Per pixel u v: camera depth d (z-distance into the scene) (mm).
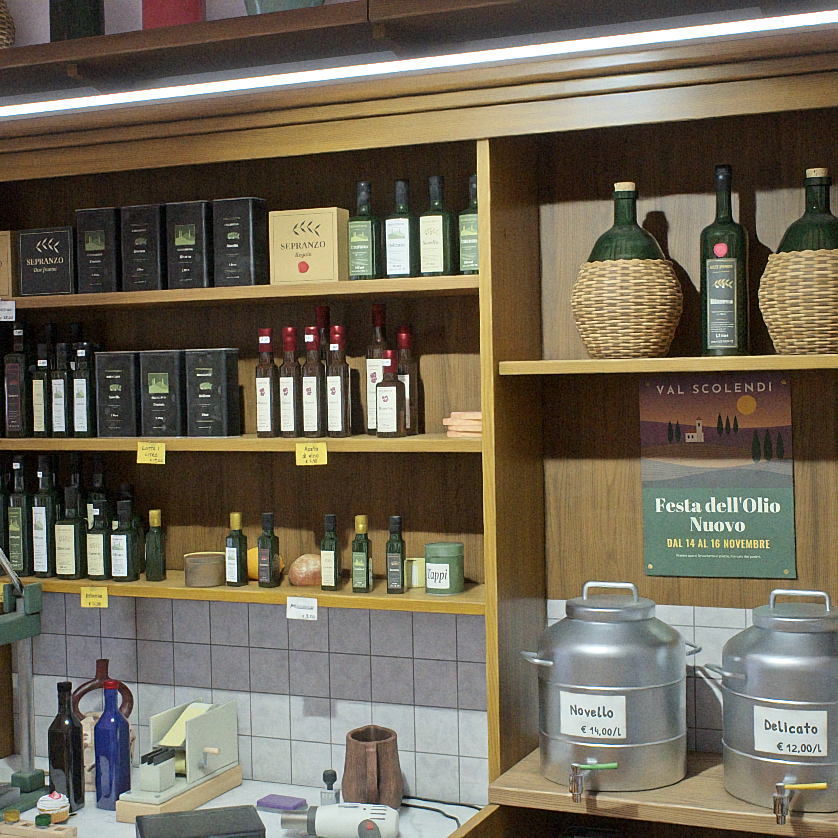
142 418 3125
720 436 2817
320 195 3154
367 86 2726
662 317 2666
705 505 2833
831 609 2558
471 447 2781
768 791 2481
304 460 2925
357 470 3143
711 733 2849
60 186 3433
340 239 2970
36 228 3466
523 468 2856
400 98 2722
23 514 3271
